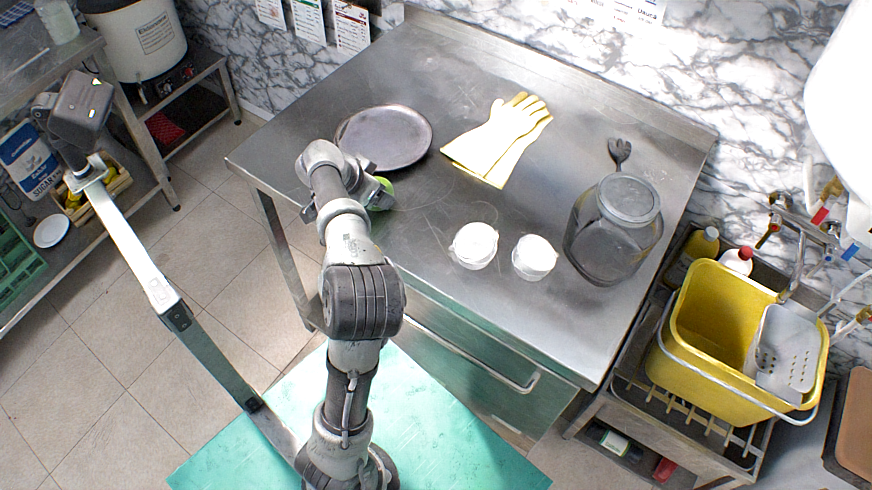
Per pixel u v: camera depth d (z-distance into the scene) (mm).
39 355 1724
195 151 2357
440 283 932
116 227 616
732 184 1190
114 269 1965
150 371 1724
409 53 1330
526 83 1269
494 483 883
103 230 1833
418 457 908
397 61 1308
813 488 1146
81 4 1645
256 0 1722
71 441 1549
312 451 637
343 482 643
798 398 963
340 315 480
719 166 1180
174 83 1987
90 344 1768
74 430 1573
